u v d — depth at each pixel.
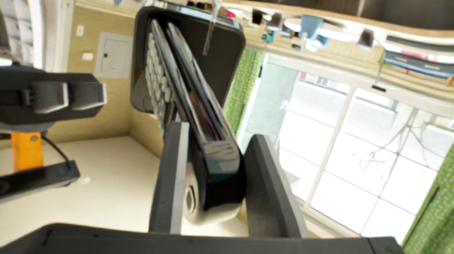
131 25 3.055
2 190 0.285
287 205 0.083
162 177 0.080
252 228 0.099
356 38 1.502
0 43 3.384
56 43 2.273
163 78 0.140
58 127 2.812
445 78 1.238
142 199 2.372
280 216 0.079
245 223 2.418
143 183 2.624
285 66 2.128
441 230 1.418
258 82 2.124
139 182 2.621
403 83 1.506
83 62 2.776
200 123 0.113
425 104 1.483
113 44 2.965
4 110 0.219
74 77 0.274
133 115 3.538
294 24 1.418
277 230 0.077
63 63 2.588
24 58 2.767
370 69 1.633
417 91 1.465
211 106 0.125
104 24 2.791
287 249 0.057
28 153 0.308
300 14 1.373
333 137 1.888
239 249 0.054
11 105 0.227
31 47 2.562
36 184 0.309
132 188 2.491
